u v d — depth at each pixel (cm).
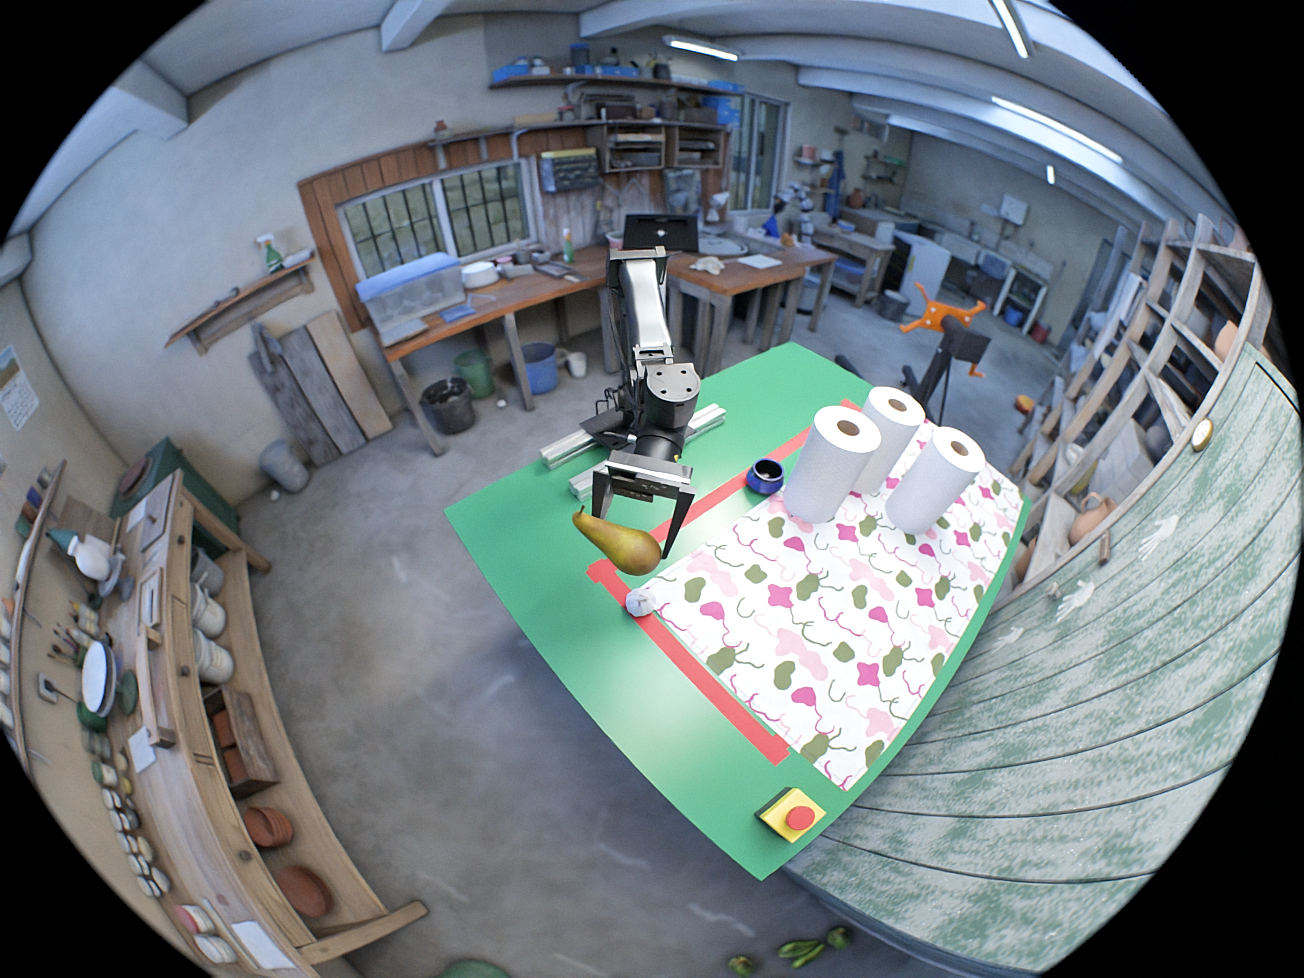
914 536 75.8
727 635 65.1
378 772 106.2
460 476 201.0
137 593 68.1
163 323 100.3
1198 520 15.5
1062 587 51.0
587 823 100.0
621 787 109.1
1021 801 20.7
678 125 180.9
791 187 229.3
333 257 148.9
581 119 153.5
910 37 60.5
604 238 230.5
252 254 117.6
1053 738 24.9
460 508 84.2
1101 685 22.8
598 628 66.9
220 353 135.9
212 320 122.3
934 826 30.8
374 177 131.8
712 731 54.5
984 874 14.5
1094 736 17.7
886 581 69.5
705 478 88.1
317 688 125.7
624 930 69.8
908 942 15.4
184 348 117.6
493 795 105.5
